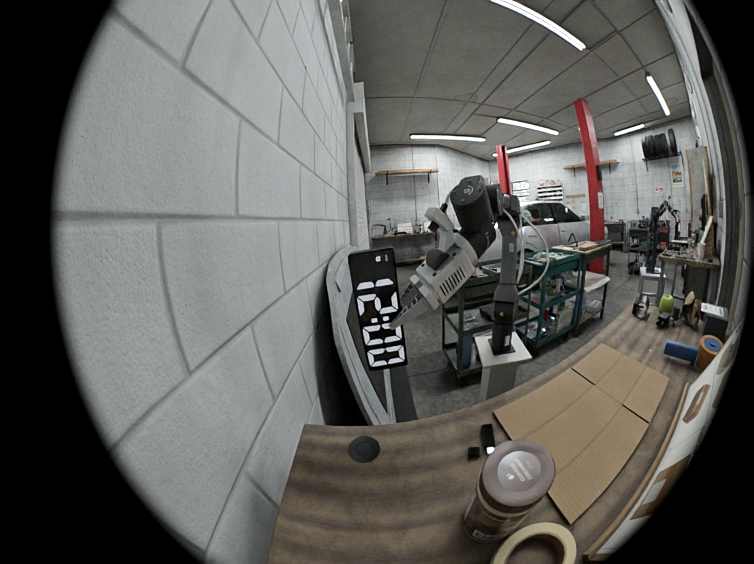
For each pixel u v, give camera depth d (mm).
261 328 378
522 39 1824
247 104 337
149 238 112
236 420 198
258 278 401
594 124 3595
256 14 266
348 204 2117
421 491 176
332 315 736
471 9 1546
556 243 3063
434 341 2156
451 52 2351
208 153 233
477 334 2157
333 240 1305
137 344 63
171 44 82
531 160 6813
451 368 1656
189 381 133
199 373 159
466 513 111
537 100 3305
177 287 157
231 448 152
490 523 72
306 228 790
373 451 258
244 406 236
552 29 1411
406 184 6283
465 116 4431
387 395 1217
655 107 1548
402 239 6320
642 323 313
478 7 1497
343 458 238
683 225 1529
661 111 1484
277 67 451
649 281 1684
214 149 248
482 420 301
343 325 799
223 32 185
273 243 496
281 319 489
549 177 6277
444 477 197
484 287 1374
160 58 73
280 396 381
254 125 383
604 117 3069
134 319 69
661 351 165
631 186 3520
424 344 2119
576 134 4535
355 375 729
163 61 81
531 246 2987
